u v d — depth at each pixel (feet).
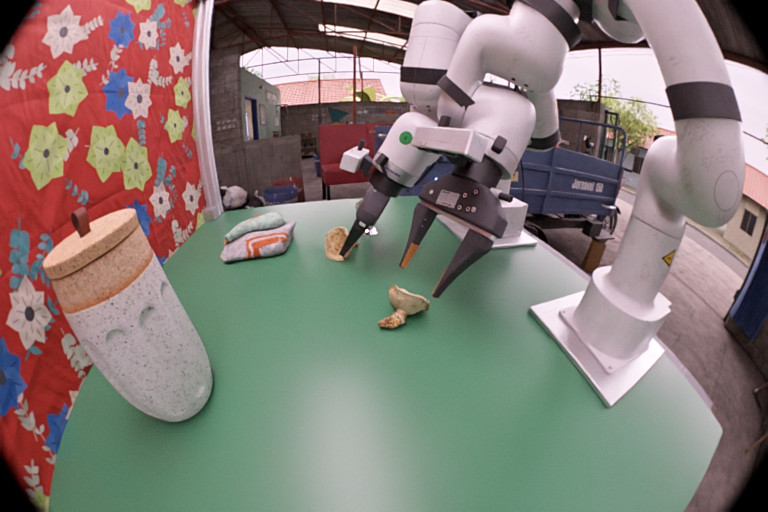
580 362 0.748
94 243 0.285
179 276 1.288
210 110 12.815
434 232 1.880
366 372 0.827
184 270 1.351
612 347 0.699
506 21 0.560
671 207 0.484
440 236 1.820
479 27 0.611
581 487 0.352
